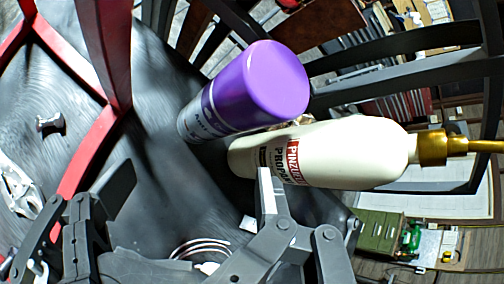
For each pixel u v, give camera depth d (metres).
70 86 0.162
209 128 0.181
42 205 0.117
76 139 0.171
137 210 0.218
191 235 0.262
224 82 0.126
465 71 0.097
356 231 0.605
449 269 0.904
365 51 0.168
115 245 0.188
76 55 0.149
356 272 1.820
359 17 0.137
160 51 0.250
